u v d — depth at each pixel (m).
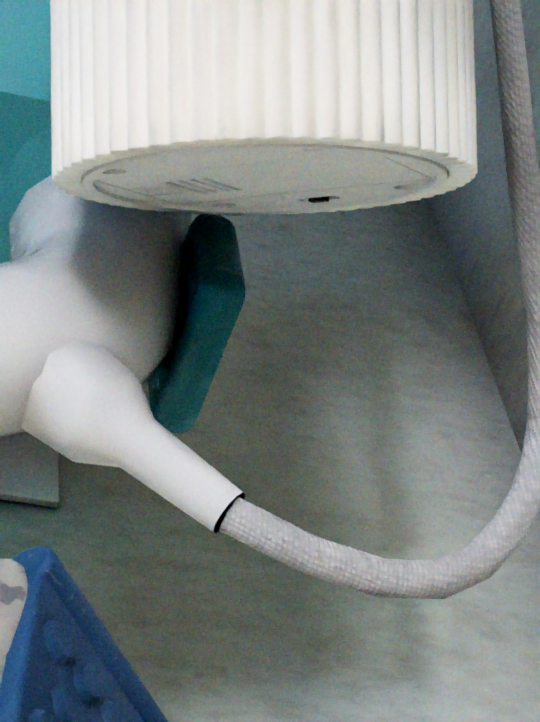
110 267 0.273
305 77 0.221
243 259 0.590
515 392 0.563
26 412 0.260
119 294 0.271
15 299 0.258
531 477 0.271
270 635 0.435
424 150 0.232
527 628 0.475
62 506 0.447
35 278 0.265
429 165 0.242
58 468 0.454
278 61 0.220
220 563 0.451
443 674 0.446
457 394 0.566
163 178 0.254
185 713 0.401
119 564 0.436
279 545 0.252
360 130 0.223
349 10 0.223
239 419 0.509
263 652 0.428
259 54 0.221
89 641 0.105
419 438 0.536
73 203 0.288
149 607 0.427
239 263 0.285
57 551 0.432
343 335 0.571
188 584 0.439
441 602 0.471
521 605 0.483
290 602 0.448
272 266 0.593
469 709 0.438
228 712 0.407
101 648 0.106
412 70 0.229
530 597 0.487
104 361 0.262
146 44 0.226
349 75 0.223
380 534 0.487
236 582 0.447
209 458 0.488
